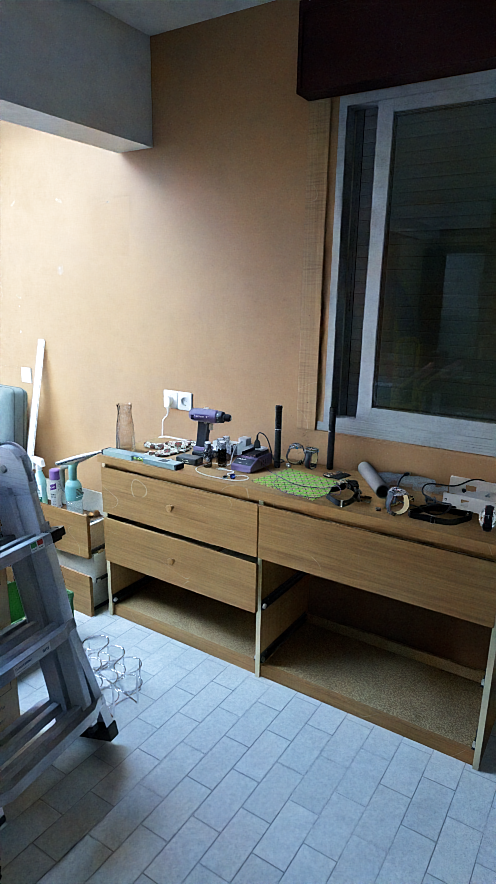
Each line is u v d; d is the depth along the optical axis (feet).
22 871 4.782
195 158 7.798
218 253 7.916
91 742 6.159
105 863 4.861
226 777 5.746
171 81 7.750
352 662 7.335
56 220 9.464
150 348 8.943
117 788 5.596
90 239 9.145
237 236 7.700
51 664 5.870
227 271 7.898
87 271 9.326
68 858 4.898
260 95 7.112
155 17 7.246
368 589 6.053
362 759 6.000
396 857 4.959
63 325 9.900
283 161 7.130
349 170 6.924
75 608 8.681
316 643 7.720
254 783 5.682
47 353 10.278
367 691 6.803
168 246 8.349
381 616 7.597
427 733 6.149
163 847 5.011
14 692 6.313
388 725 6.392
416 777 5.788
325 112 6.682
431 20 5.667
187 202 8.015
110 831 5.150
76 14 6.796
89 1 6.875
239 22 7.061
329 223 6.978
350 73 6.184
